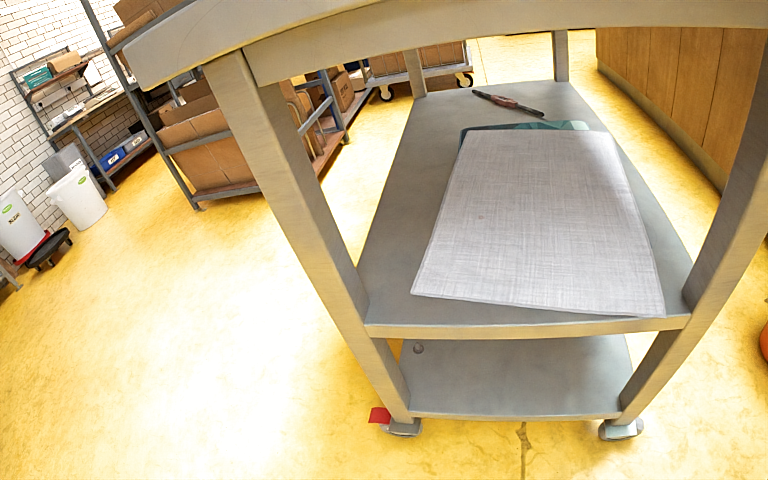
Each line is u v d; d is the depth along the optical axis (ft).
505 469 2.016
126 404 3.258
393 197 2.010
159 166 10.614
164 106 12.676
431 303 1.358
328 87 6.159
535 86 2.821
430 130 2.592
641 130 4.629
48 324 5.103
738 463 1.365
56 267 7.123
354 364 3.063
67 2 9.220
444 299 1.355
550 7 0.528
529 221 1.529
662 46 3.855
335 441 2.525
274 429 2.722
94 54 10.843
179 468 2.552
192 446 2.719
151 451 2.732
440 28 0.613
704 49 2.875
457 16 0.589
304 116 5.478
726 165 2.907
